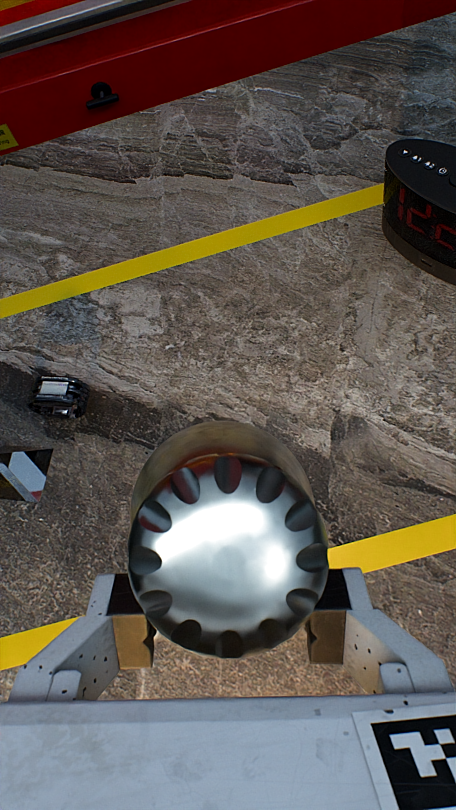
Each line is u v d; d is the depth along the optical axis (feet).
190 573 0.419
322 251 2.379
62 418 2.269
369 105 2.648
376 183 2.467
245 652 0.429
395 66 2.715
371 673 0.482
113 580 0.532
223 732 0.367
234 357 2.257
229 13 3.790
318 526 0.438
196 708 0.384
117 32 3.777
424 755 0.349
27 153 2.918
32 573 2.058
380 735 0.361
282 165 2.596
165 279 2.461
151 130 2.828
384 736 0.360
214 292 2.392
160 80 4.035
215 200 2.584
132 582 0.438
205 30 3.805
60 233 2.667
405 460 1.986
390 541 1.891
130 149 2.802
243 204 2.547
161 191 2.661
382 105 2.634
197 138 2.753
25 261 2.637
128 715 0.380
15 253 2.667
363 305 2.248
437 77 2.643
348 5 3.808
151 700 0.393
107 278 2.516
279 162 2.606
